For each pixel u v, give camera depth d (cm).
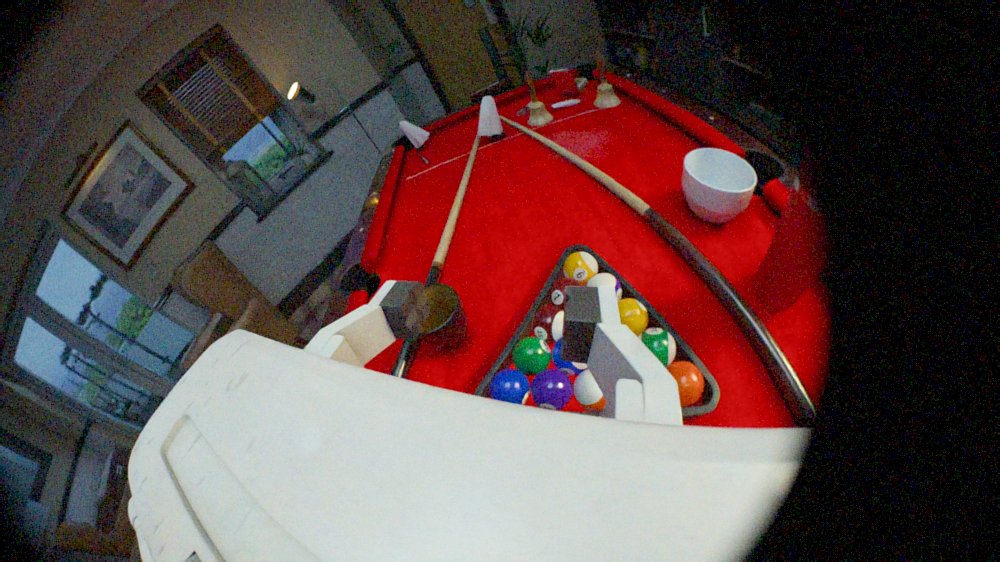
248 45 127.9
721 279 19.6
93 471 149.7
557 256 39.5
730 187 21.8
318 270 228.3
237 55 130.7
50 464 110.9
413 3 189.4
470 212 58.4
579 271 31.6
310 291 232.7
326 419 5.3
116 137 109.6
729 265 20.7
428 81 251.0
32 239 95.5
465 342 40.4
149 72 103.8
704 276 22.1
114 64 87.5
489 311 41.2
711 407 14.8
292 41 139.8
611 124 48.6
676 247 26.5
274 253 204.5
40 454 107.1
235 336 9.8
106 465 156.3
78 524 70.9
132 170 125.2
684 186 25.8
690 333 21.5
